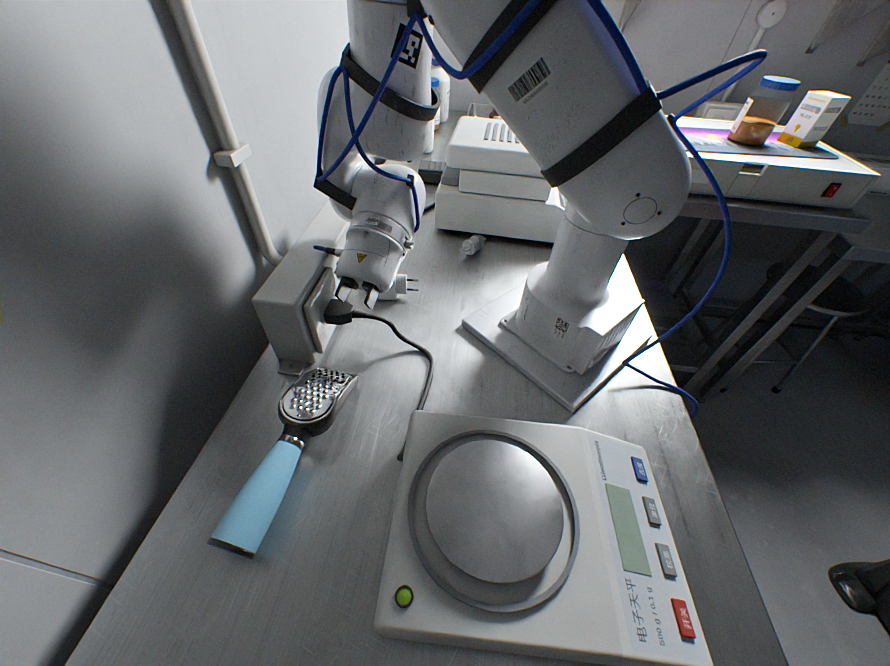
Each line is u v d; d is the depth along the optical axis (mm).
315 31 612
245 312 515
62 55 259
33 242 256
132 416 353
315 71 629
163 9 332
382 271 417
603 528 300
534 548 275
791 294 1103
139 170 329
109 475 337
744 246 1604
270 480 331
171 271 379
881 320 1591
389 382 464
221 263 453
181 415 417
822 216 872
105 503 336
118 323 327
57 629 305
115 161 306
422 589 264
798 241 1556
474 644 247
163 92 343
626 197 260
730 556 341
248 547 302
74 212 280
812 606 1003
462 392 458
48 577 293
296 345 454
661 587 286
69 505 303
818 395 1529
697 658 261
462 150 615
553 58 215
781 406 1480
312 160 659
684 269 1723
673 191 257
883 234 965
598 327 425
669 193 257
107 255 310
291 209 607
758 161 847
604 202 268
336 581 313
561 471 331
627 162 244
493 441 335
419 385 463
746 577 329
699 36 1132
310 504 356
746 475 1265
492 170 631
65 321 283
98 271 304
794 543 1116
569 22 206
